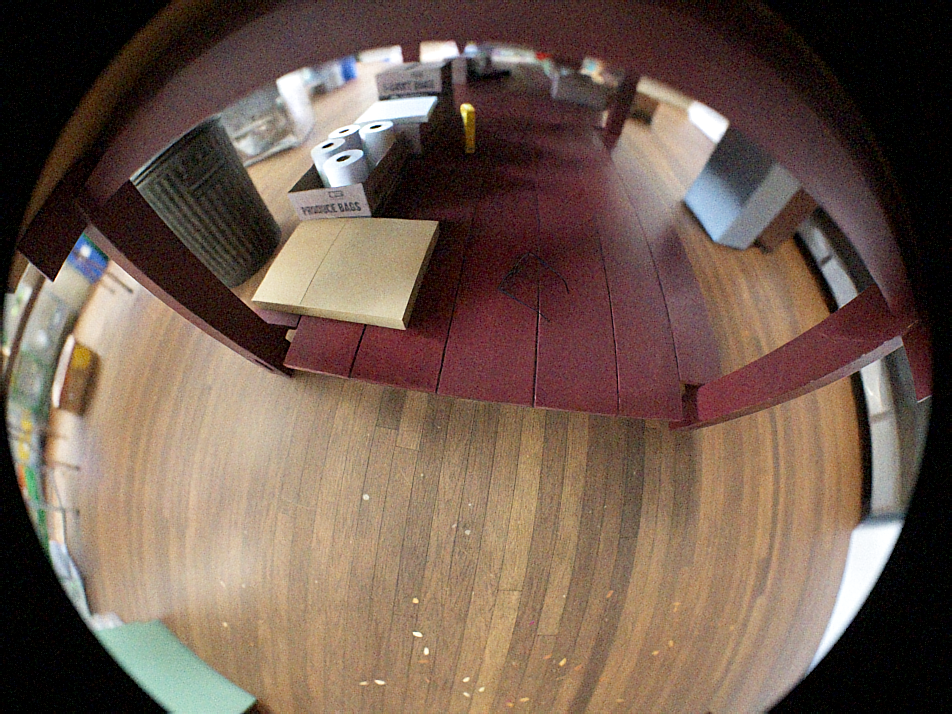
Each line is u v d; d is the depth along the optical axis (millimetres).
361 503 555
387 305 524
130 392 621
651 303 590
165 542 412
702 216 974
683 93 58
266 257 844
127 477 471
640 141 1439
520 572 494
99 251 984
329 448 604
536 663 378
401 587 475
